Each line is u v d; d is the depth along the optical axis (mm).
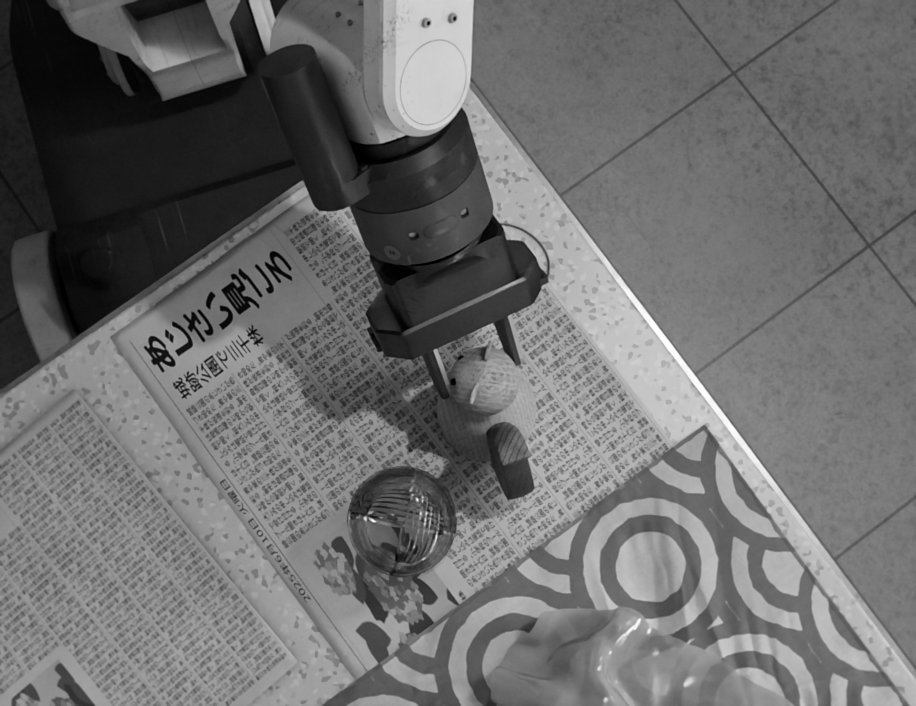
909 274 1726
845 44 1777
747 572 971
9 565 965
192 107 1581
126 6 1296
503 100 1762
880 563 1665
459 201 785
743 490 981
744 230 1735
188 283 1005
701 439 987
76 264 1506
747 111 1761
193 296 1003
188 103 1582
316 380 992
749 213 1738
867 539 1670
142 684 952
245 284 1005
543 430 987
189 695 950
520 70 1769
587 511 977
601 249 1730
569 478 982
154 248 1531
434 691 956
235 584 969
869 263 1728
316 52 744
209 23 1382
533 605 966
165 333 999
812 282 1724
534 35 1777
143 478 976
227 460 982
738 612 966
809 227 1736
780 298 1720
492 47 1774
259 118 1579
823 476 1683
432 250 797
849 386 1702
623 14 1783
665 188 1743
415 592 968
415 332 849
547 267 1008
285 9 771
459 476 982
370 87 712
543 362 996
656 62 1772
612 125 1757
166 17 1378
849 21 1783
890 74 1771
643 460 985
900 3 1787
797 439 1690
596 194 1742
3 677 952
